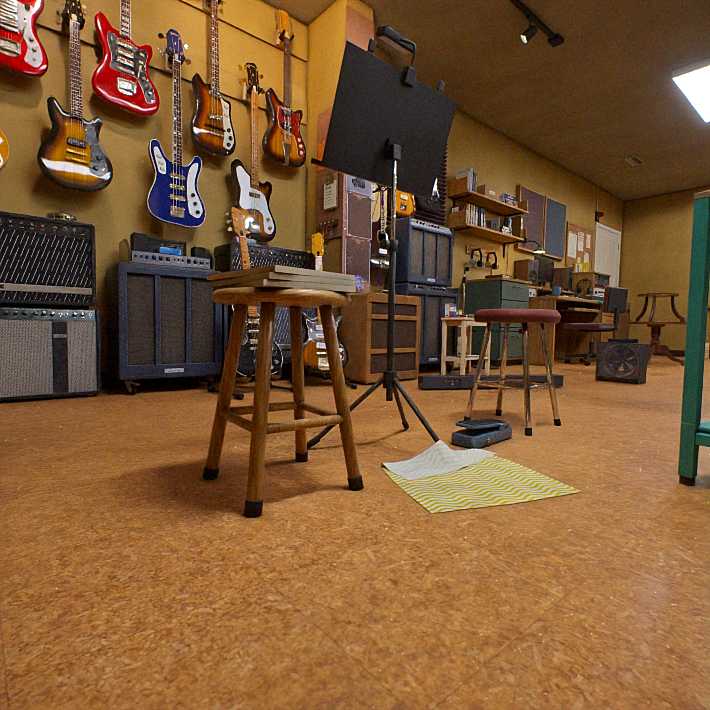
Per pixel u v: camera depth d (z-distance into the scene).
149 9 2.603
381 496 1.002
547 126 4.863
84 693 0.456
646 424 1.834
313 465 1.216
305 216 3.385
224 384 1.068
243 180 2.887
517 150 5.302
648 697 0.464
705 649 0.536
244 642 0.534
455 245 4.620
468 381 2.785
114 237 2.548
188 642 0.532
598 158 5.738
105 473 1.121
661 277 7.201
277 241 3.244
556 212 5.922
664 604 0.623
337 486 1.059
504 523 0.874
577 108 4.457
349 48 1.173
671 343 7.119
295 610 0.595
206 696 0.455
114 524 0.839
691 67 3.684
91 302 2.266
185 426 1.650
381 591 0.642
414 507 0.944
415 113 1.386
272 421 1.762
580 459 1.318
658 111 4.489
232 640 0.537
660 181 6.571
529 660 0.513
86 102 2.423
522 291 4.668
